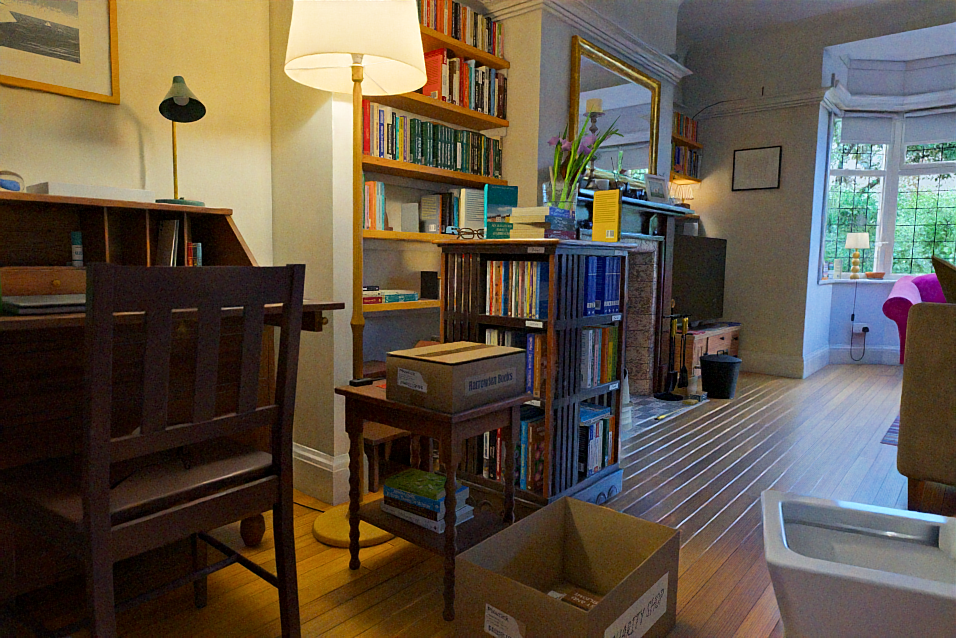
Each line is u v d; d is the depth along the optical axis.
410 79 1.969
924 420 2.078
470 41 2.842
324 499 2.163
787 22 4.479
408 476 1.687
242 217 2.214
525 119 2.981
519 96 2.996
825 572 0.960
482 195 2.150
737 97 4.857
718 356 3.933
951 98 4.989
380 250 2.725
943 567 1.137
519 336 1.994
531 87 2.947
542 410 2.080
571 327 1.914
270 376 1.792
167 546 1.817
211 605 1.515
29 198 1.504
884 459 2.748
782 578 0.991
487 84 2.921
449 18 2.721
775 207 4.726
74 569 1.433
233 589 1.590
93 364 0.894
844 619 0.973
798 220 4.627
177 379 1.585
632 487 2.356
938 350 2.041
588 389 2.035
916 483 2.134
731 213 4.941
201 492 1.112
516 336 1.981
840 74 4.955
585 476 2.086
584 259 1.945
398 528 1.582
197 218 2.015
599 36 3.279
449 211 2.835
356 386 1.657
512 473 1.617
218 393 1.673
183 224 1.839
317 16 1.641
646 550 1.498
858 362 5.402
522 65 2.973
